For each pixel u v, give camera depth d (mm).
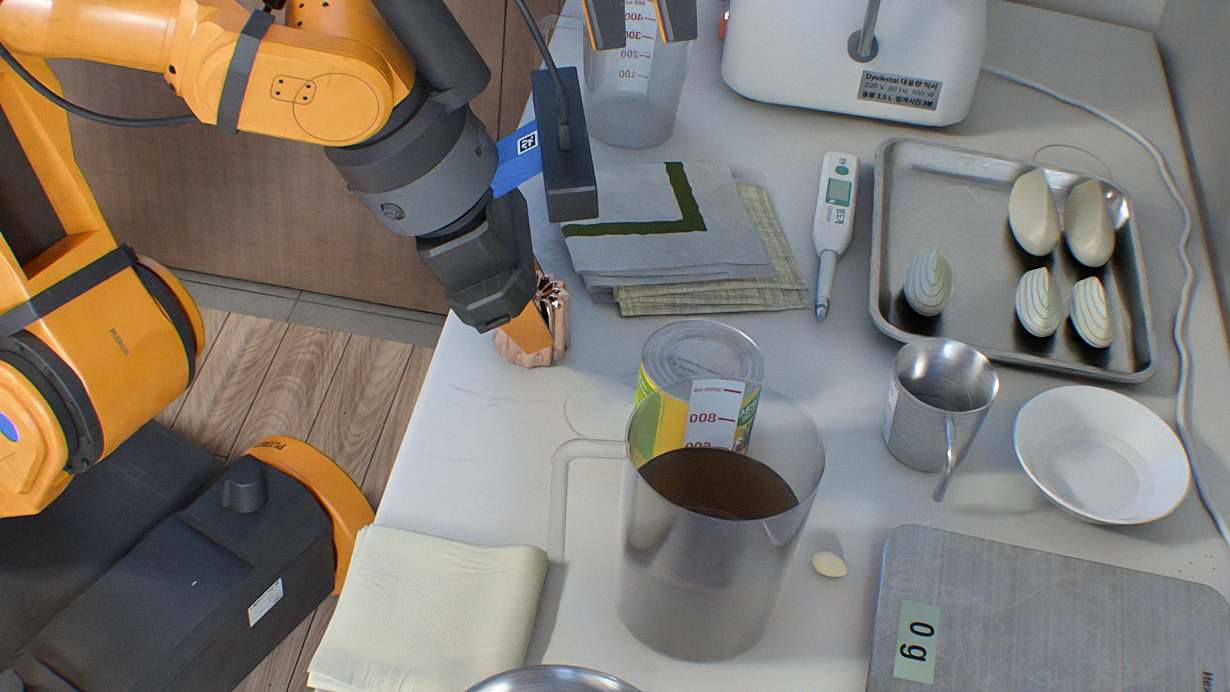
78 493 1662
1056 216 1217
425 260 966
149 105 2004
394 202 926
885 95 1299
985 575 939
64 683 1428
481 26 1844
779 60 1288
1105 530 1001
